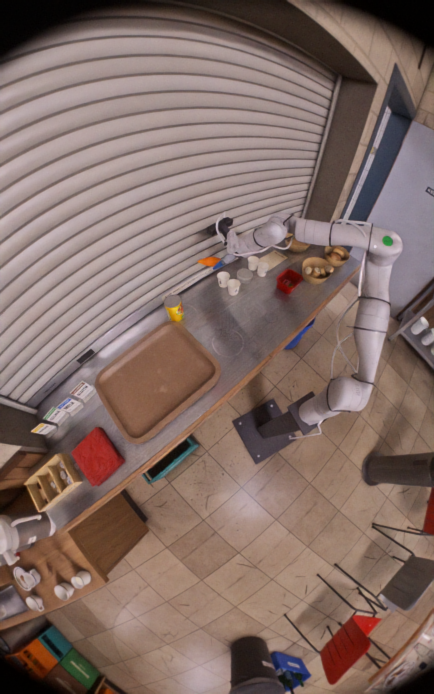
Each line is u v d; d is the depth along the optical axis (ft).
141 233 1.935
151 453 2.132
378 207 4.609
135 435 2.128
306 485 4.377
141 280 2.431
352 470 4.472
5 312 1.265
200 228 2.455
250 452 4.762
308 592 2.914
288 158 2.271
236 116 1.309
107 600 2.595
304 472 4.535
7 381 1.663
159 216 1.905
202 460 4.697
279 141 1.888
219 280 3.123
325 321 6.643
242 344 2.781
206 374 2.508
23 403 2.028
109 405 2.234
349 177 2.515
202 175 1.795
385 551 3.191
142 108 0.837
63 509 1.692
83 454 1.957
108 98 0.624
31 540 1.275
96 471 1.884
